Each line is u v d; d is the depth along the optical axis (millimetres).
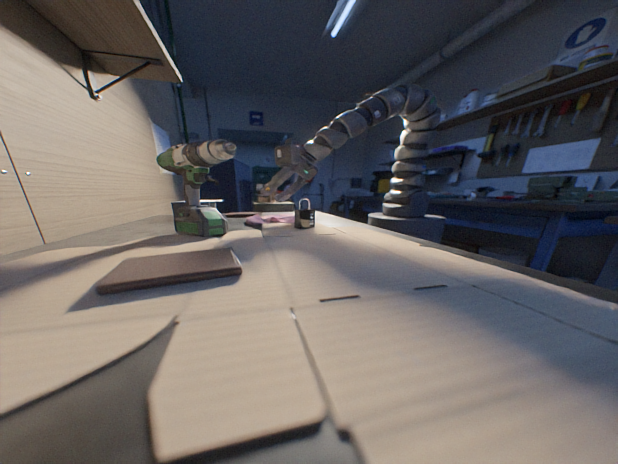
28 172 334
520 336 120
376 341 116
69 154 417
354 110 588
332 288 180
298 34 1746
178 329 126
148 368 101
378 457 65
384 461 64
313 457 67
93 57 485
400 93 567
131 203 628
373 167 3176
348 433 74
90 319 136
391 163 2502
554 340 117
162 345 116
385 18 1585
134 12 367
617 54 959
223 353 107
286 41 1827
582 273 1242
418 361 102
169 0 1437
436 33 1734
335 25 1612
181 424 75
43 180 359
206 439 70
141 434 73
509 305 153
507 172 1546
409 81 2138
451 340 117
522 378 93
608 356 106
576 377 94
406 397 85
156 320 135
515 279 200
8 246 300
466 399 84
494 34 1579
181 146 373
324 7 1491
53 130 385
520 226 985
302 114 2998
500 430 73
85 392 89
